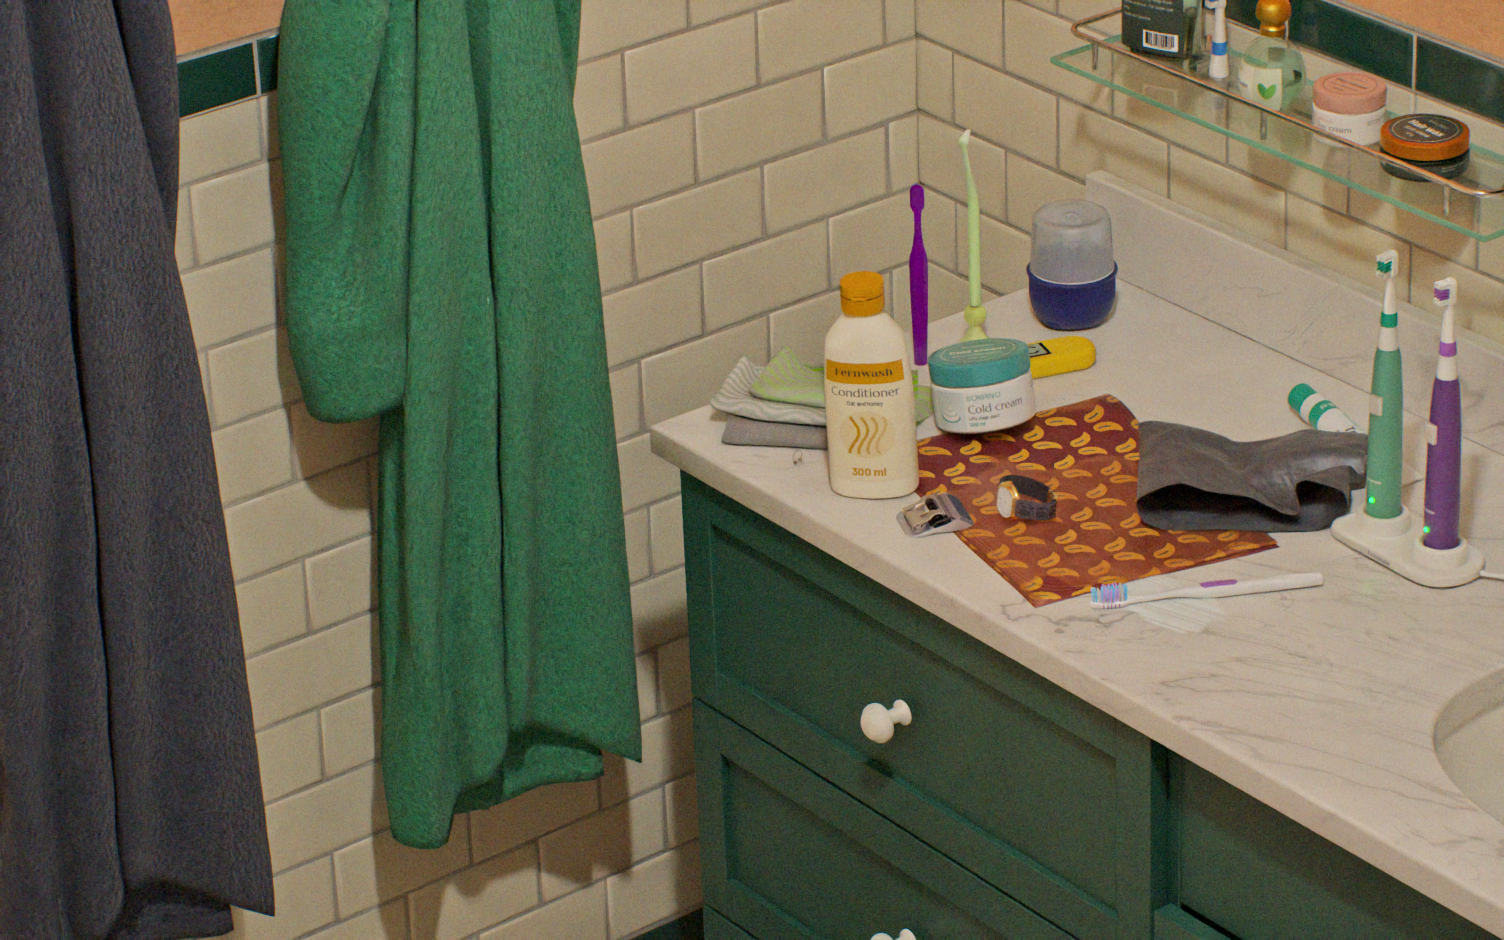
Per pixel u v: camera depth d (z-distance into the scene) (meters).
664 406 4.068
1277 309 3.765
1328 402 3.632
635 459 4.068
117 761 3.622
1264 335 3.790
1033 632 3.351
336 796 3.982
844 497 3.568
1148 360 3.779
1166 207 3.852
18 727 3.534
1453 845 3.051
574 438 3.800
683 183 3.989
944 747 3.518
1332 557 3.441
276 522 3.830
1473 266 3.578
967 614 3.400
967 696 3.468
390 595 3.834
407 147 3.579
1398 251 3.646
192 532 3.573
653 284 4.008
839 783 3.651
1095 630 3.350
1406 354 3.645
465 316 3.689
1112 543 3.472
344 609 3.912
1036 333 3.838
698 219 4.015
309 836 3.978
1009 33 3.989
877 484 3.551
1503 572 3.408
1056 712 3.360
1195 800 3.281
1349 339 3.699
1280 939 3.248
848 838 3.682
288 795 3.948
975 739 3.478
